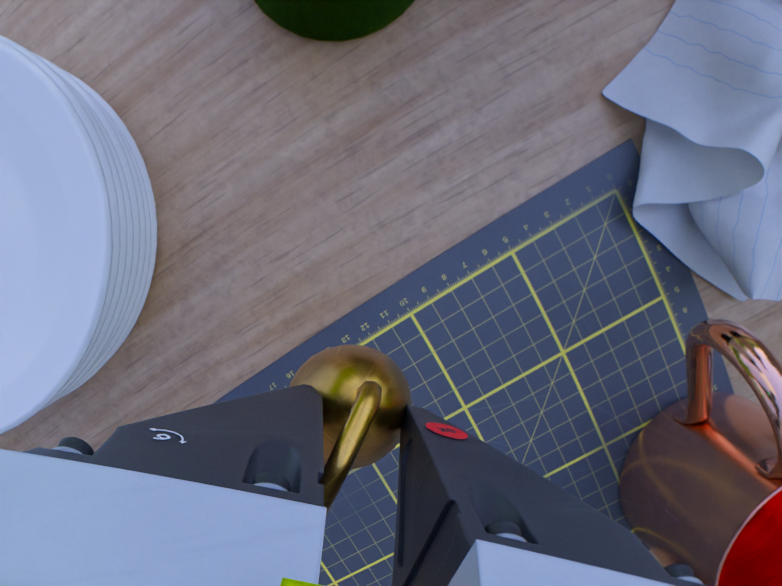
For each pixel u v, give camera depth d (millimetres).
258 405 109
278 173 232
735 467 181
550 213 211
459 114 203
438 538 88
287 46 205
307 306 258
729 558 244
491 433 264
